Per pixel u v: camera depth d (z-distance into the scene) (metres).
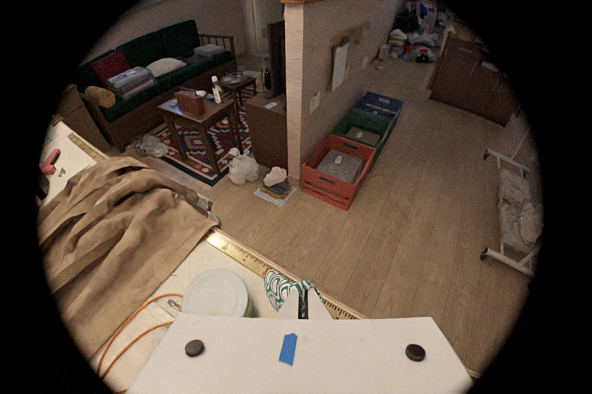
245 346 0.069
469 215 1.590
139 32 2.286
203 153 2.066
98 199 0.490
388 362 0.061
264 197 1.713
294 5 0.898
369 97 2.326
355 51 1.627
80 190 0.515
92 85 1.990
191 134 2.272
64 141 0.727
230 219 1.594
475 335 1.072
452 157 2.023
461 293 1.229
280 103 1.536
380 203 1.673
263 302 0.379
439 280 1.288
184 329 0.075
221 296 0.310
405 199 1.695
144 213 0.440
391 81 3.128
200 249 0.444
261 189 1.734
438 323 1.133
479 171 1.903
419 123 2.393
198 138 2.222
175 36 2.533
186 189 0.625
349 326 0.076
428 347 0.064
